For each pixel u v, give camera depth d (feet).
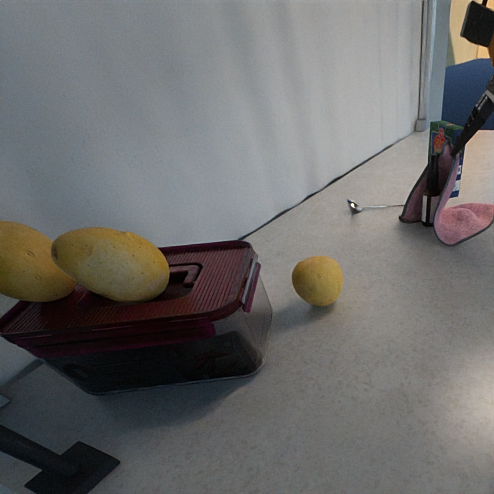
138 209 1.548
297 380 1.245
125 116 1.413
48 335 0.945
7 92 1.092
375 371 1.263
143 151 1.514
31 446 0.846
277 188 2.353
